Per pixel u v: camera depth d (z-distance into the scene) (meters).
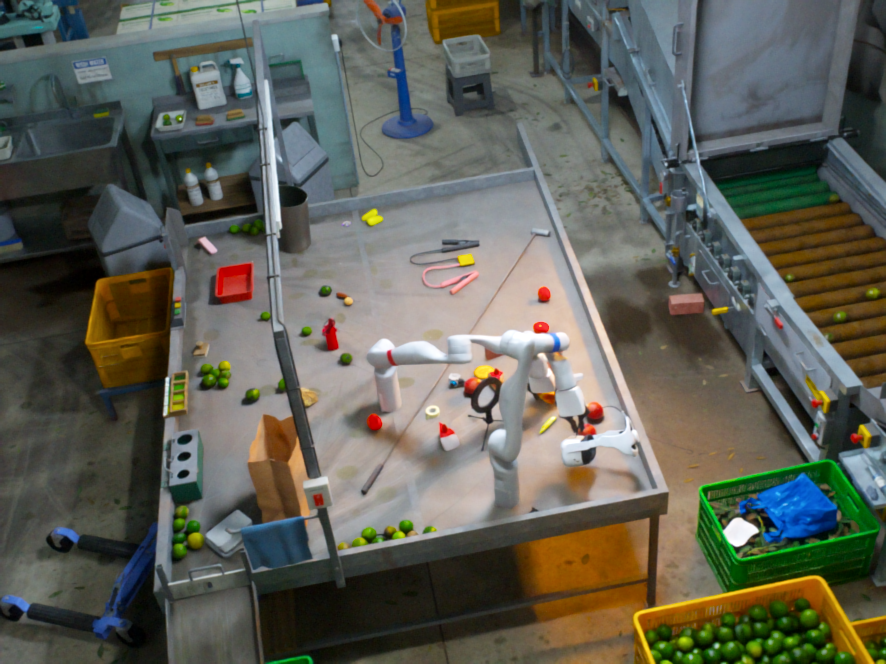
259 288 5.131
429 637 4.244
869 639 4.052
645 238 6.443
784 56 5.471
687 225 5.710
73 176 6.299
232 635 3.558
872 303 4.823
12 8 7.793
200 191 6.737
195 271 5.307
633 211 6.706
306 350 4.697
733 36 5.346
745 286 5.081
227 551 3.730
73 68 6.452
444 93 8.391
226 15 7.018
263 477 3.691
